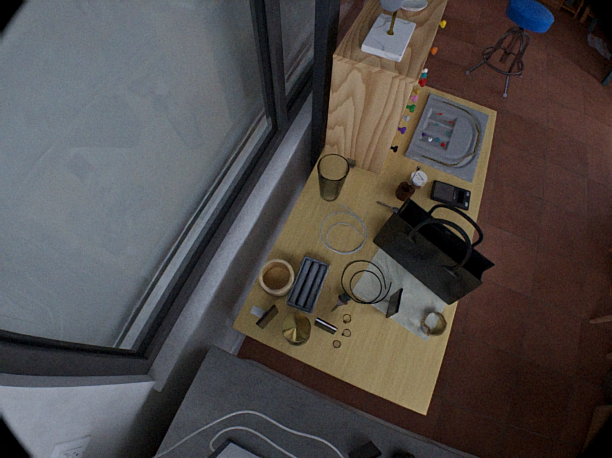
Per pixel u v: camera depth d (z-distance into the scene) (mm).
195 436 671
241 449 643
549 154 1992
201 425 681
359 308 834
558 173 1928
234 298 1146
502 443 1306
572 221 1783
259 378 726
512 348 1487
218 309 1021
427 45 711
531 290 1611
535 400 1379
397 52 673
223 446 610
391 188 988
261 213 1063
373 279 866
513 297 1595
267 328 812
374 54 691
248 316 824
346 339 801
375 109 784
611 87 2338
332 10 748
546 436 1305
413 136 1060
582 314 1548
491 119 1115
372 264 884
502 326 1534
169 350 795
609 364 1426
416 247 771
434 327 812
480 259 725
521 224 1773
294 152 1078
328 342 798
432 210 739
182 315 833
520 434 1318
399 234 786
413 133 1077
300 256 894
